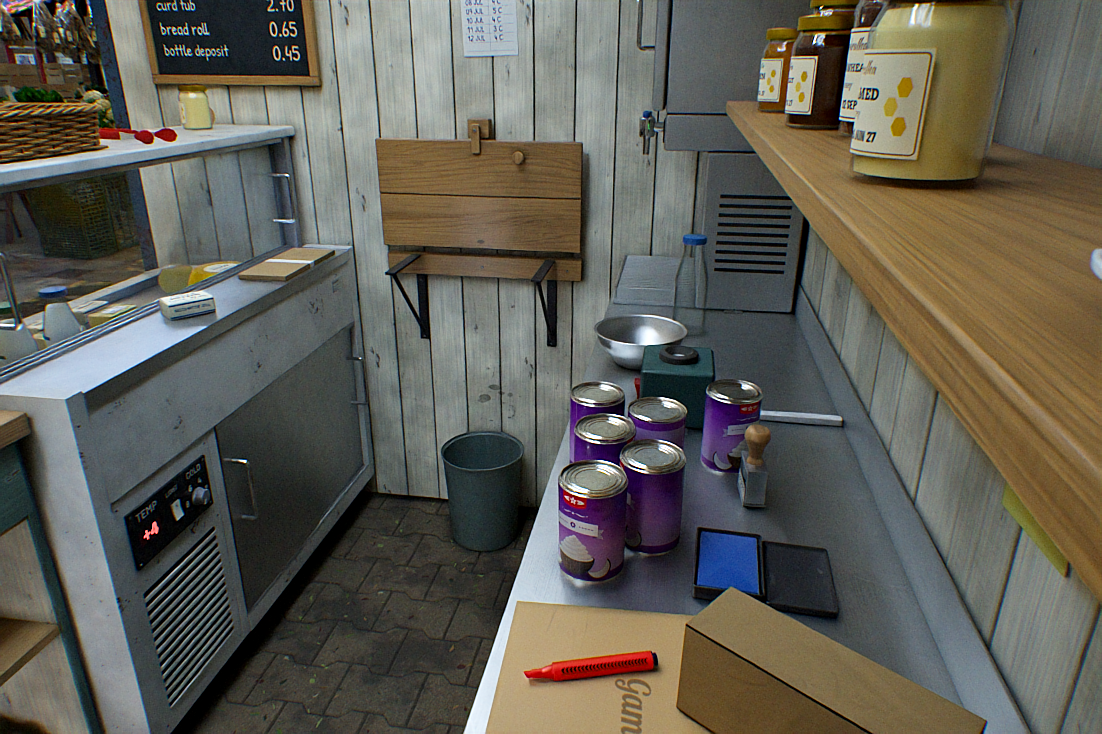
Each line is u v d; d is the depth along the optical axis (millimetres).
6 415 1229
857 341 1129
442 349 2351
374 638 1967
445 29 2005
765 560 835
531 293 2234
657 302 1725
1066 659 509
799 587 793
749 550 834
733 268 1657
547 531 891
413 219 2152
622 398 988
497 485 2220
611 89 1990
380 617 2042
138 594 1440
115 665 1442
